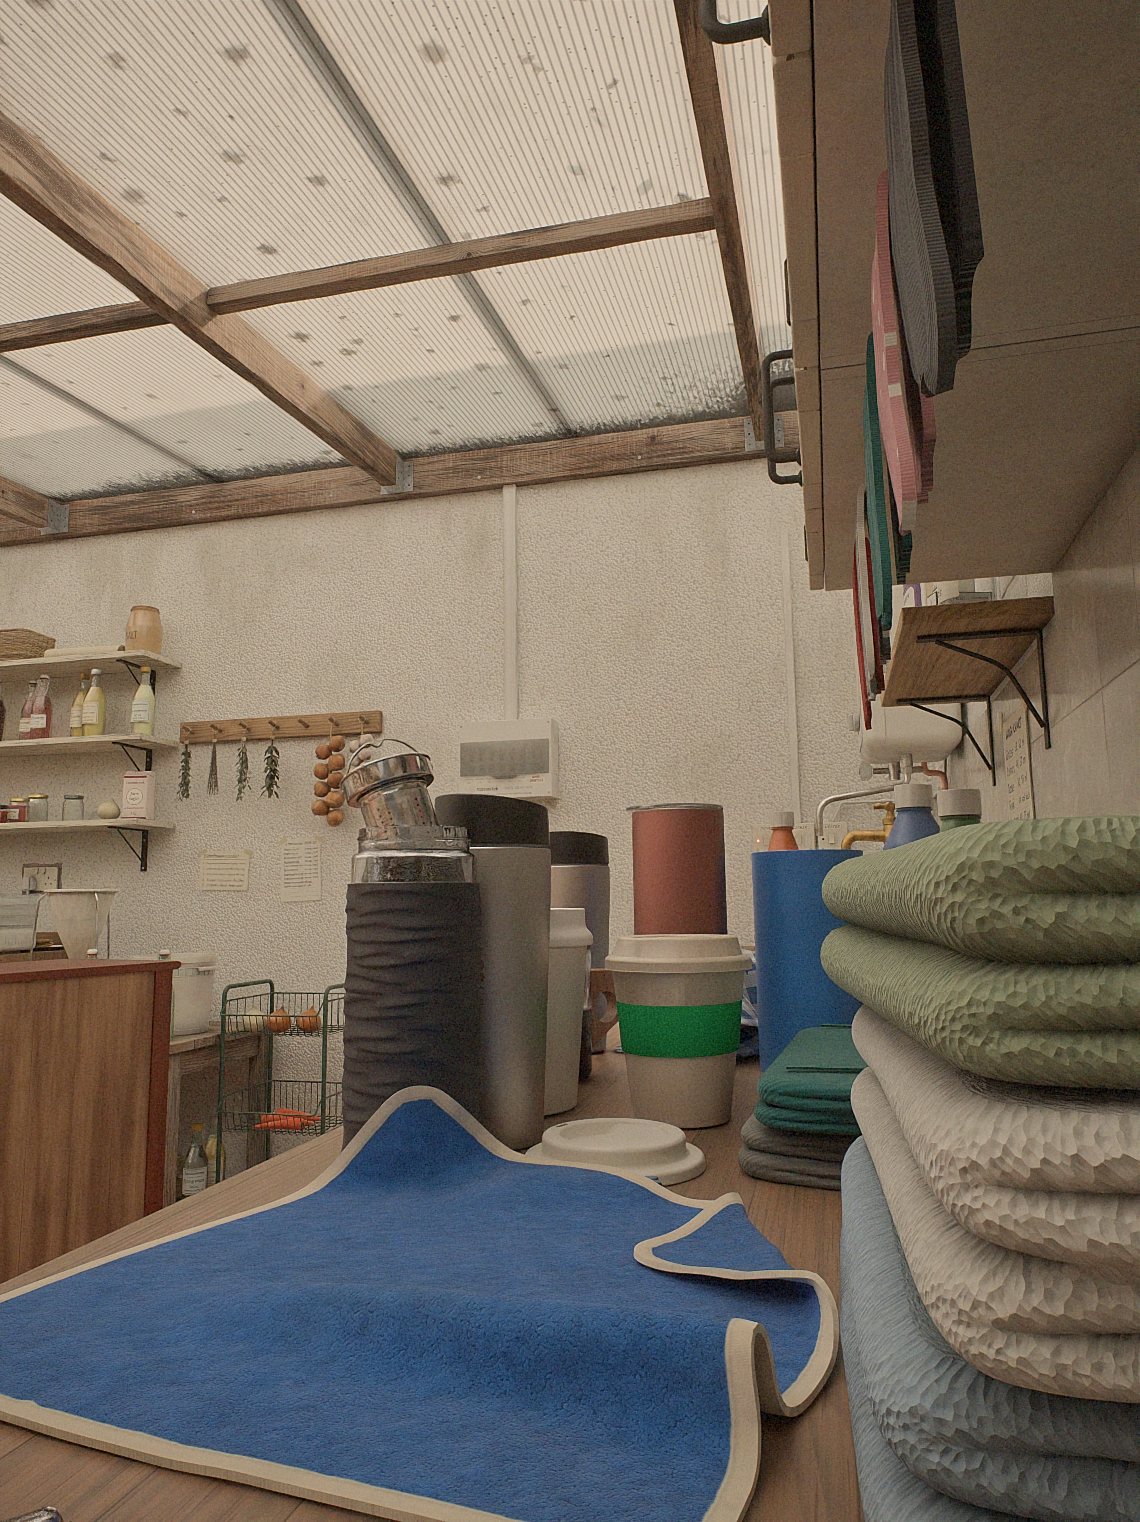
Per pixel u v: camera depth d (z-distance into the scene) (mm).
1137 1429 183
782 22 500
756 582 3219
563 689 3331
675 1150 520
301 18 1643
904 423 497
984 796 2015
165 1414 274
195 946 3542
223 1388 288
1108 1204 173
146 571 3806
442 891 516
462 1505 231
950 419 913
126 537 3849
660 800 3201
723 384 3031
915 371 398
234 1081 3436
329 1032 3082
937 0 385
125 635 3601
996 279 706
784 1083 494
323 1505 238
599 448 3364
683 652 3247
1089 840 187
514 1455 251
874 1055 302
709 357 2856
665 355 2837
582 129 1920
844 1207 330
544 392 3052
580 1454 251
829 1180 490
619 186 2091
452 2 1620
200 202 2106
